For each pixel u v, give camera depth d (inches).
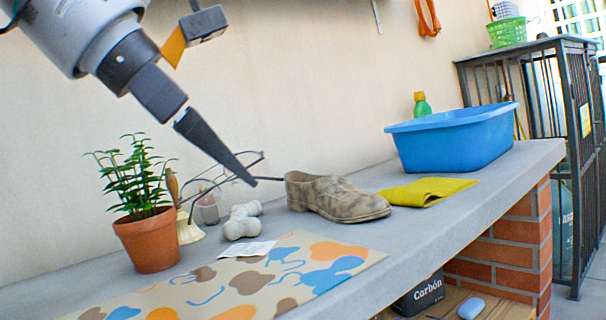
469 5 62.07
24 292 18.95
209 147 10.93
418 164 32.23
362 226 21.50
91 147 26.03
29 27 8.23
